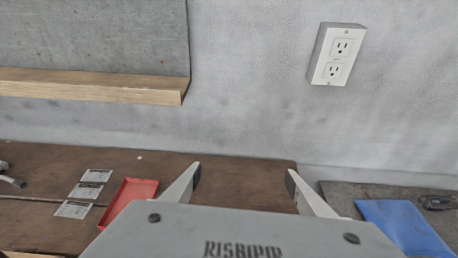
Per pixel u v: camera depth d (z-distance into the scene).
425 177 0.664
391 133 0.578
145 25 0.434
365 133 0.585
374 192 0.659
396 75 0.486
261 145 0.637
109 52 0.473
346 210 0.607
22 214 0.489
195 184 0.199
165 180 0.576
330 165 0.663
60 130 0.661
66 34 0.457
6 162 0.583
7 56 0.496
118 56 0.477
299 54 0.475
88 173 0.586
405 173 0.660
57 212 0.494
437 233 0.561
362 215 0.596
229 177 0.589
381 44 0.451
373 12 0.418
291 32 0.450
